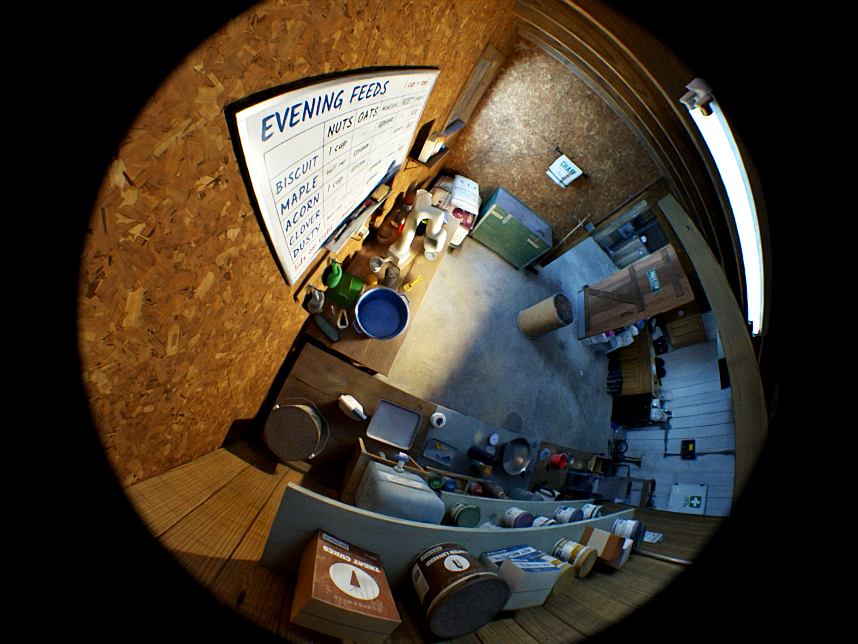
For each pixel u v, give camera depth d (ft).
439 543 1.112
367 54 0.900
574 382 9.676
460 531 1.214
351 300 4.061
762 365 1.324
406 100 1.886
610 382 10.794
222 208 0.824
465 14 1.114
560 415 8.604
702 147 0.996
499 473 3.826
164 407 0.741
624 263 17.766
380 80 1.238
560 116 5.078
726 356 2.281
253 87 0.493
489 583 0.687
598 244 18.103
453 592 0.617
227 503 0.949
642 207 12.554
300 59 0.567
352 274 4.280
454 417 3.916
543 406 8.361
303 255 2.141
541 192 8.054
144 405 0.557
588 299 11.220
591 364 10.811
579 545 1.227
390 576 0.891
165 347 0.718
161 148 0.295
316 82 0.777
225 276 1.123
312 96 0.839
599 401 10.194
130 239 0.339
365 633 0.325
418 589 0.744
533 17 1.520
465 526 1.825
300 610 0.301
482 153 7.578
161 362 0.697
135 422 0.470
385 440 3.298
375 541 0.992
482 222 8.831
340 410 3.205
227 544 0.582
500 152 7.260
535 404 8.222
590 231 8.323
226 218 0.895
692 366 7.509
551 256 10.755
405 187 5.038
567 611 0.640
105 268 0.250
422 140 3.677
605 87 2.605
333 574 0.568
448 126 5.564
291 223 1.590
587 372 10.414
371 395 3.493
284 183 1.199
